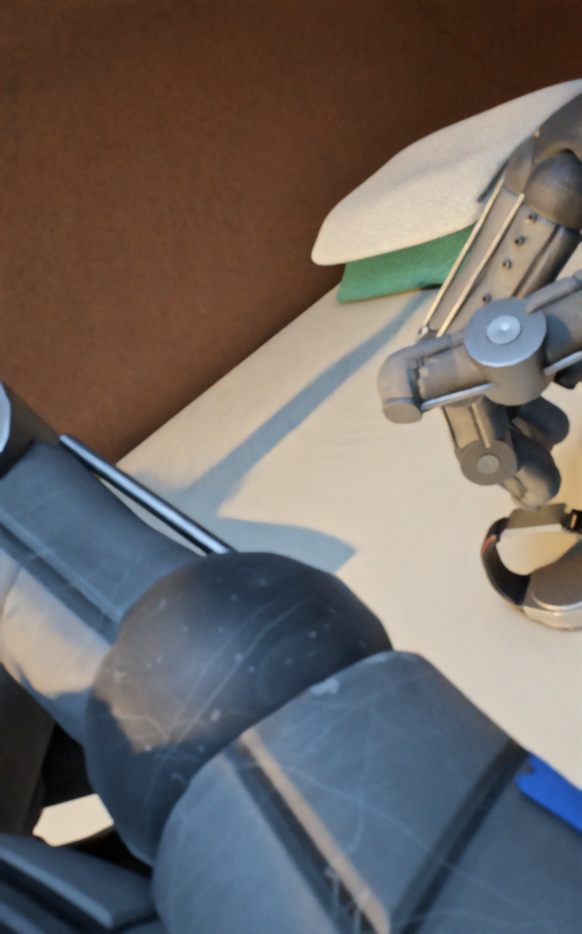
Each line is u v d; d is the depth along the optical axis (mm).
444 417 226
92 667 56
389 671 50
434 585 310
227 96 700
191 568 58
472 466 225
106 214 661
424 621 295
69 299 656
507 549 303
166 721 50
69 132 636
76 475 72
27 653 61
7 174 617
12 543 63
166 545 65
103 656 56
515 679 249
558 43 892
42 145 627
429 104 813
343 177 774
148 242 683
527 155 203
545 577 265
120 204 666
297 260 761
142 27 653
